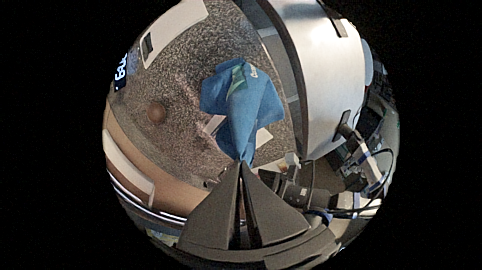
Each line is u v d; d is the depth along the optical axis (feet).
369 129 2.803
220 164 1.242
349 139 0.757
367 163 0.366
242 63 0.472
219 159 1.155
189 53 0.371
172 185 0.949
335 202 0.292
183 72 0.452
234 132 0.301
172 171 1.035
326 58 0.401
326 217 0.239
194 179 1.381
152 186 0.421
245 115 0.328
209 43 0.362
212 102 0.617
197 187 1.365
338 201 0.273
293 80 2.459
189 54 0.377
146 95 0.434
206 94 0.539
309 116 0.783
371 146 2.926
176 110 0.634
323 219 0.250
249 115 0.335
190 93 0.572
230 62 0.455
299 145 1.817
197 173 1.418
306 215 0.332
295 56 0.462
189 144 0.920
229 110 0.359
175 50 0.311
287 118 0.830
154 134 0.743
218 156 1.109
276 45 1.719
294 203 0.468
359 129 3.593
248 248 0.603
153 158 0.789
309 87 0.590
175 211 0.699
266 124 0.847
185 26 0.188
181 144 0.906
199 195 1.334
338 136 1.059
